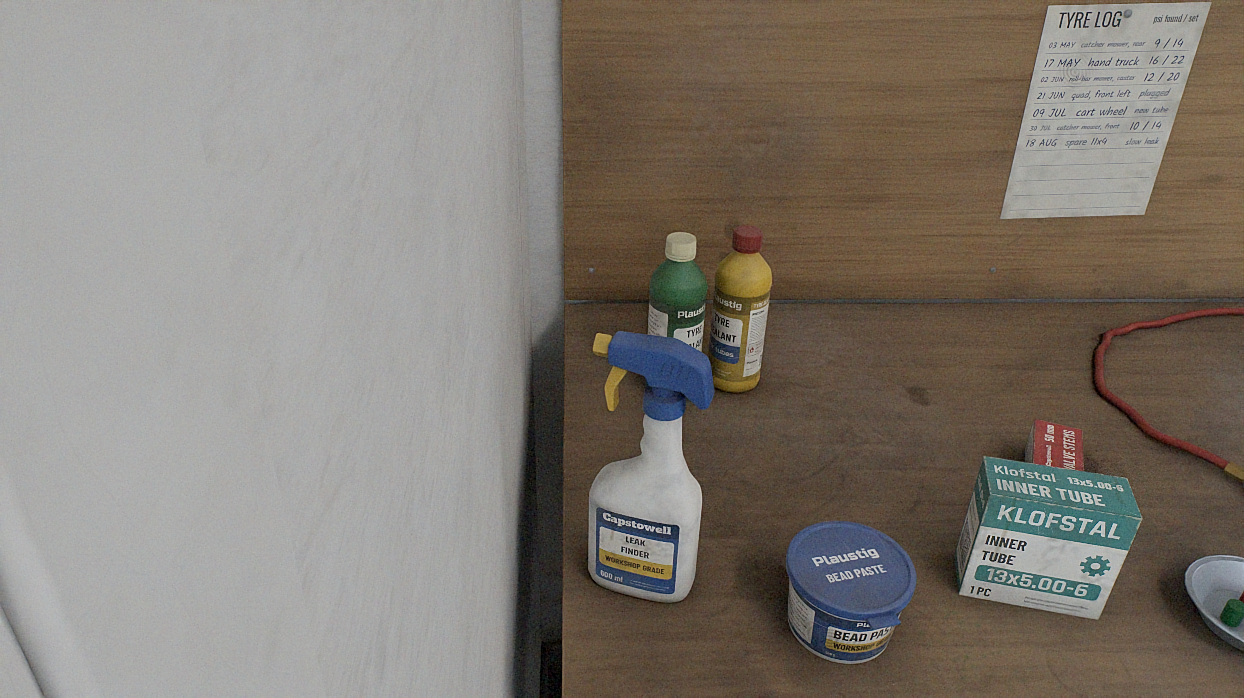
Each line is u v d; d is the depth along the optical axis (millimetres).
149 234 96
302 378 197
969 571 837
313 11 207
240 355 122
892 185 1254
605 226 1266
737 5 1119
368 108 264
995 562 825
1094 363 1199
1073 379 1176
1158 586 869
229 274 118
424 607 359
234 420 119
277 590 137
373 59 271
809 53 1154
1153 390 1159
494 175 707
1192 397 1147
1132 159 1250
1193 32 1162
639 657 784
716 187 1243
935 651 797
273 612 135
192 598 106
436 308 396
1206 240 1323
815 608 760
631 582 829
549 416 1461
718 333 1095
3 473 71
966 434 1070
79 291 82
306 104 201
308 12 203
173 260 101
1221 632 805
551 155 1232
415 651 338
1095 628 823
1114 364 1210
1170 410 1122
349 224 240
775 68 1162
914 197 1265
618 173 1226
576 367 1173
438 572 398
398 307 308
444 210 423
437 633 394
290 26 190
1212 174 1269
